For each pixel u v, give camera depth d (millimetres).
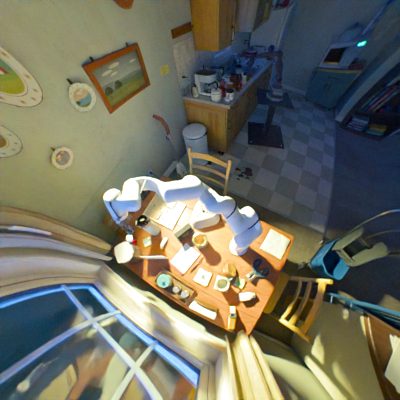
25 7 609
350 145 2407
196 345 671
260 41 2318
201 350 657
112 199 554
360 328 820
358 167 2170
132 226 1230
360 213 1816
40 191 823
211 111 1780
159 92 1427
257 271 1014
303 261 1580
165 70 1312
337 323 941
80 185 1121
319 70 2374
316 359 972
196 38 1332
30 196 785
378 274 1465
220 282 994
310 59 2564
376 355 735
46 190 855
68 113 790
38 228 488
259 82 2277
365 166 2170
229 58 1962
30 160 725
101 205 1428
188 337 694
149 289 1141
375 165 2164
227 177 1381
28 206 795
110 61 833
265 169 2262
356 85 2336
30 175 749
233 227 772
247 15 1685
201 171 2326
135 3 850
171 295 983
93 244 818
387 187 1958
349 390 803
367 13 2107
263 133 2539
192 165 1468
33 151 721
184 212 1251
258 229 833
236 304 928
